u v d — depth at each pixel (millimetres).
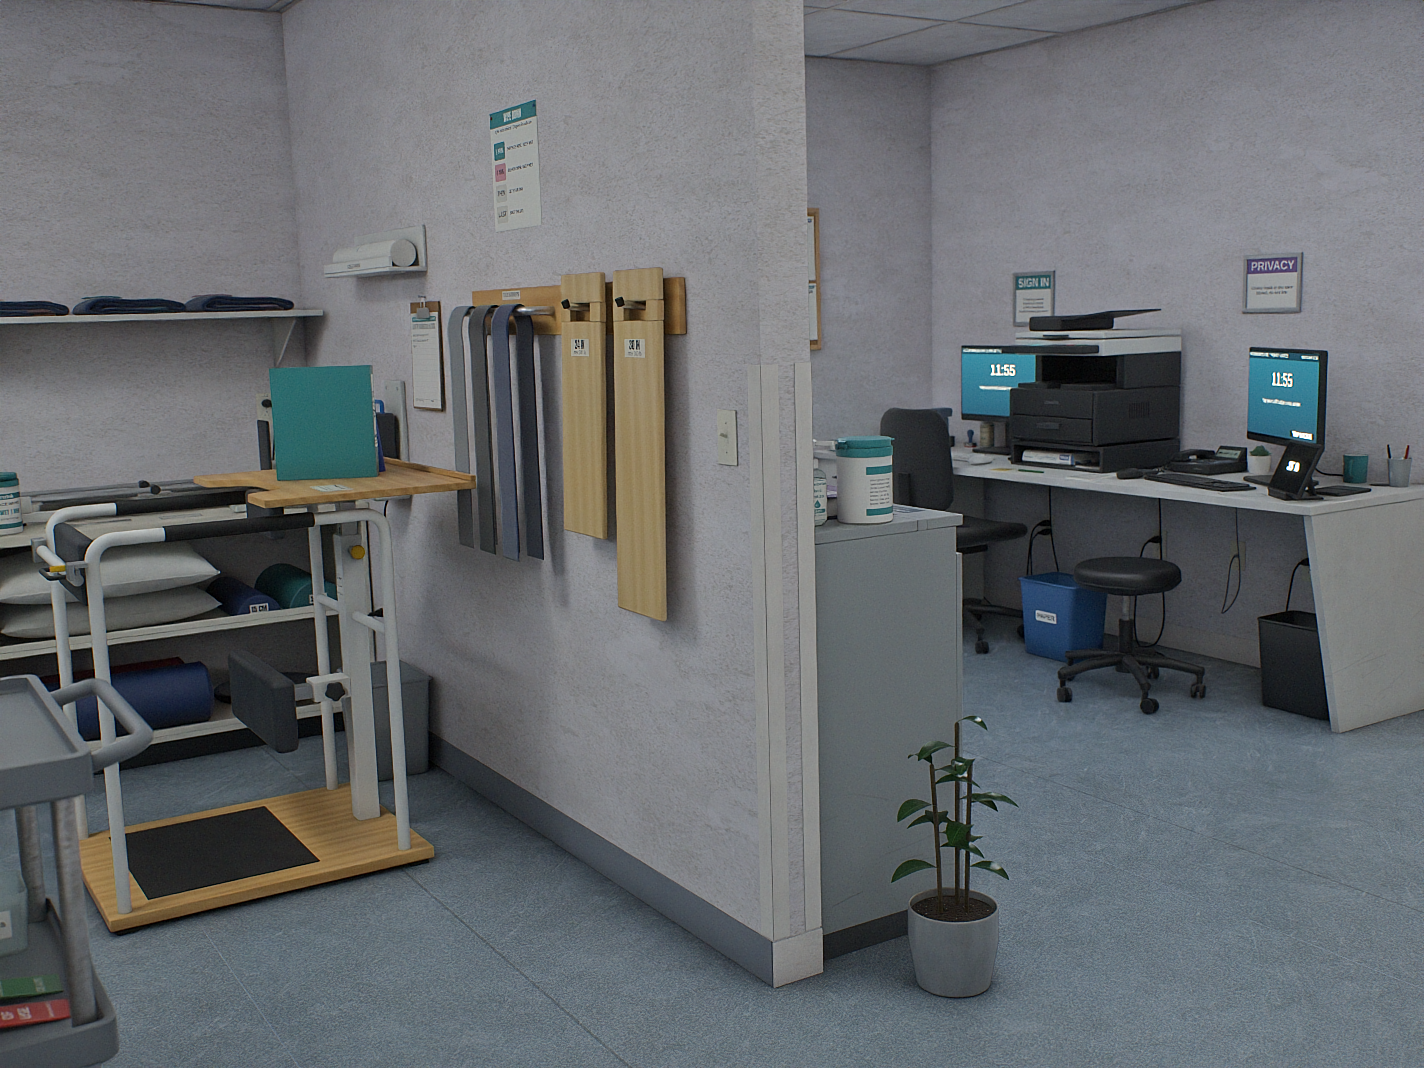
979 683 5447
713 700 3144
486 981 3118
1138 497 5985
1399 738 4631
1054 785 4276
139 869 3692
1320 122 5107
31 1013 1859
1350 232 5053
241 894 3547
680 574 3208
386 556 3662
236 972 3196
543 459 3741
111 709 2001
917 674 3218
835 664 3091
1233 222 5455
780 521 2922
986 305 6624
